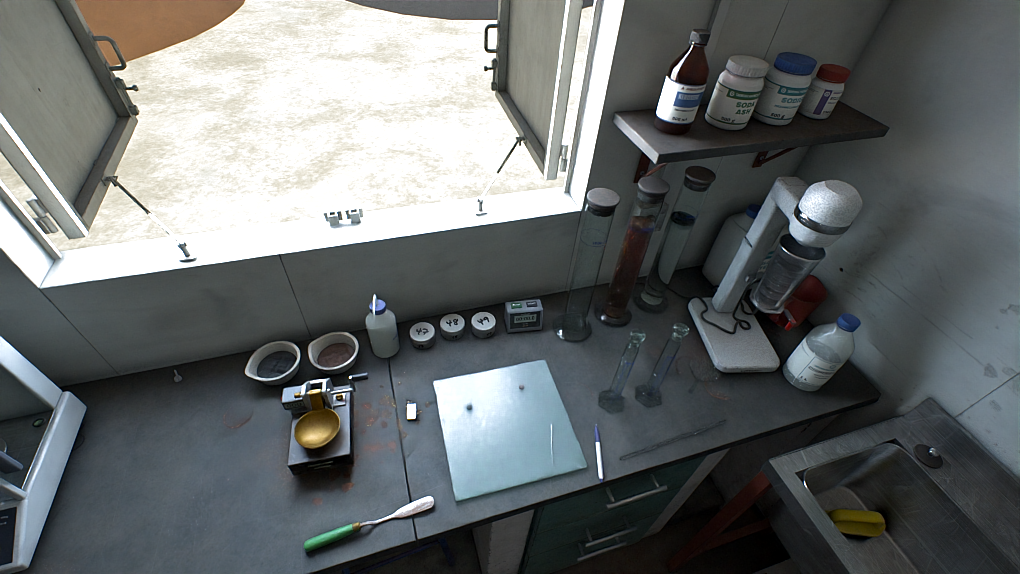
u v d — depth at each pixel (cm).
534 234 123.8
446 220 116.5
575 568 164.4
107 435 102.7
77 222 100.8
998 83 91.7
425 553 158.9
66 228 100.3
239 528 90.9
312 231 110.5
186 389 111.9
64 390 109.9
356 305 122.1
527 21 134.7
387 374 118.2
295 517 92.9
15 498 83.1
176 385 112.6
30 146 95.6
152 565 85.7
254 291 109.2
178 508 92.9
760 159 128.8
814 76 115.5
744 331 131.1
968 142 97.8
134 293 100.1
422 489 98.3
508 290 136.2
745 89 94.4
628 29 92.8
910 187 109.8
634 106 105.7
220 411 108.4
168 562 86.2
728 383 122.2
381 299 123.3
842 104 115.4
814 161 132.1
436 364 121.3
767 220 112.1
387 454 103.3
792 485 104.4
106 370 112.0
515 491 99.0
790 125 104.7
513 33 148.7
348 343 121.6
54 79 108.6
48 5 112.4
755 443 156.3
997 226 95.6
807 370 117.3
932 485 107.7
